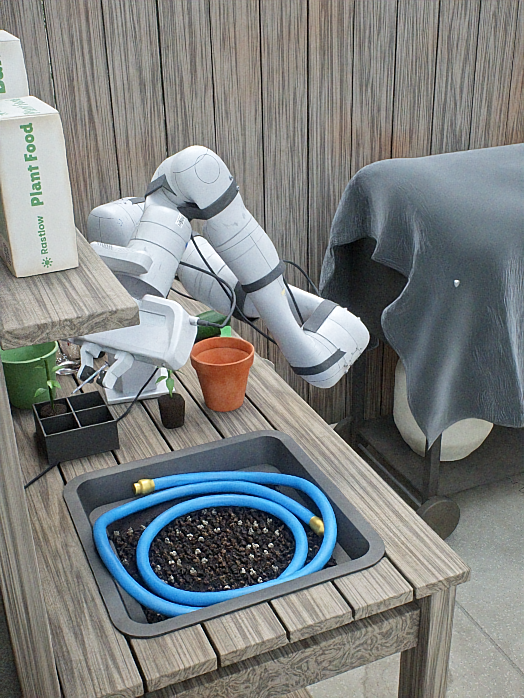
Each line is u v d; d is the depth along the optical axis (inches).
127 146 91.38
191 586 44.79
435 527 95.98
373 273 94.71
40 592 33.02
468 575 42.96
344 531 46.83
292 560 45.00
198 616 40.09
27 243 31.85
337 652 42.75
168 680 37.44
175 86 90.84
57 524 46.88
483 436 100.08
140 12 86.51
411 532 45.56
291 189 101.27
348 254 100.65
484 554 95.33
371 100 100.86
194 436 54.77
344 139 101.45
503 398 86.31
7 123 29.92
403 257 87.43
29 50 83.71
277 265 46.20
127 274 41.68
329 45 96.01
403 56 100.34
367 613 41.00
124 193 93.30
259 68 93.85
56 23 83.68
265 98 95.46
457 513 96.45
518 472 99.93
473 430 98.52
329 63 96.87
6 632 86.26
